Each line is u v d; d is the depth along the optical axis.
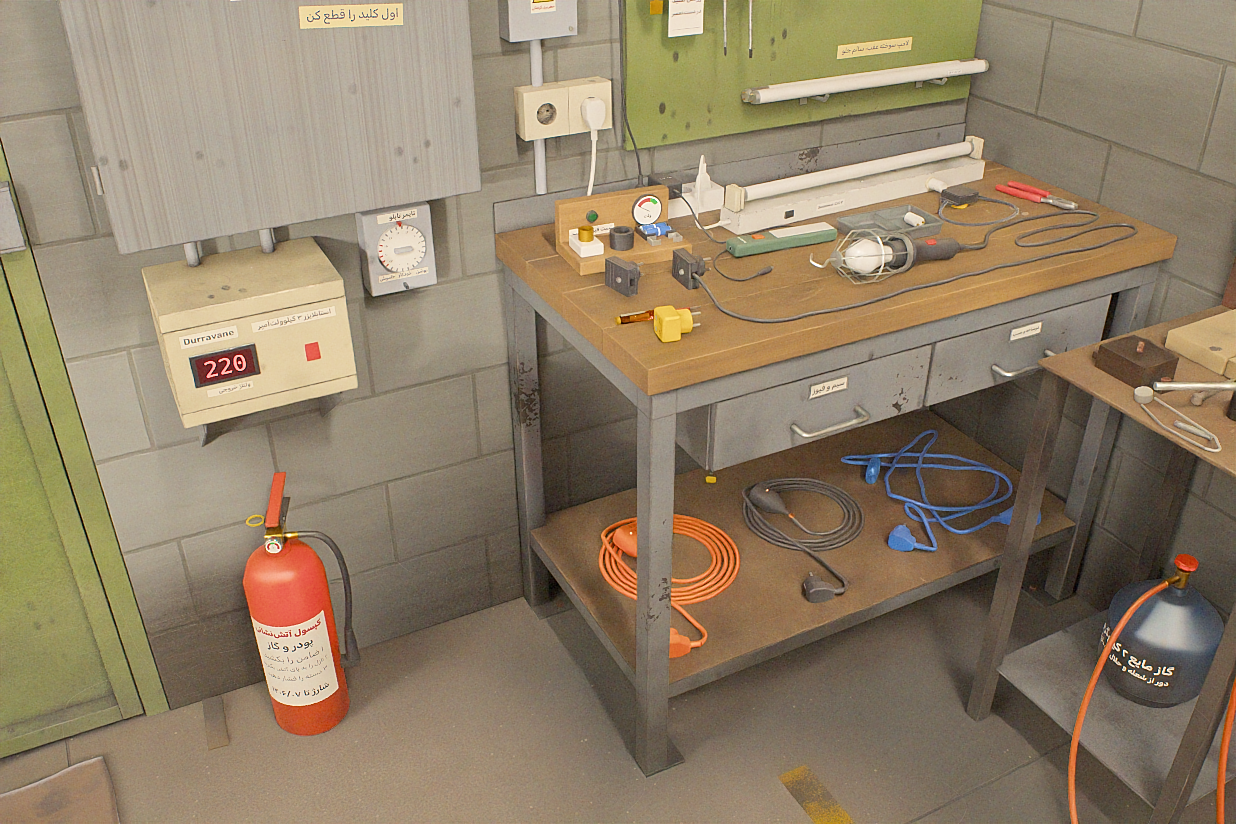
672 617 2.102
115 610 2.027
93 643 2.083
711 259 1.915
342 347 1.757
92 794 1.992
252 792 2.013
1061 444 2.420
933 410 2.788
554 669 2.291
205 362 1.659
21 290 1.690
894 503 2.419
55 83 1.577
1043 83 2.218
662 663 1.910
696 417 1.750
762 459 2.572
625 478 2.468
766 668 2.291
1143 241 1.991
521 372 2.140
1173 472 2.091
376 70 1.606
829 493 2.439
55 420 1.810
